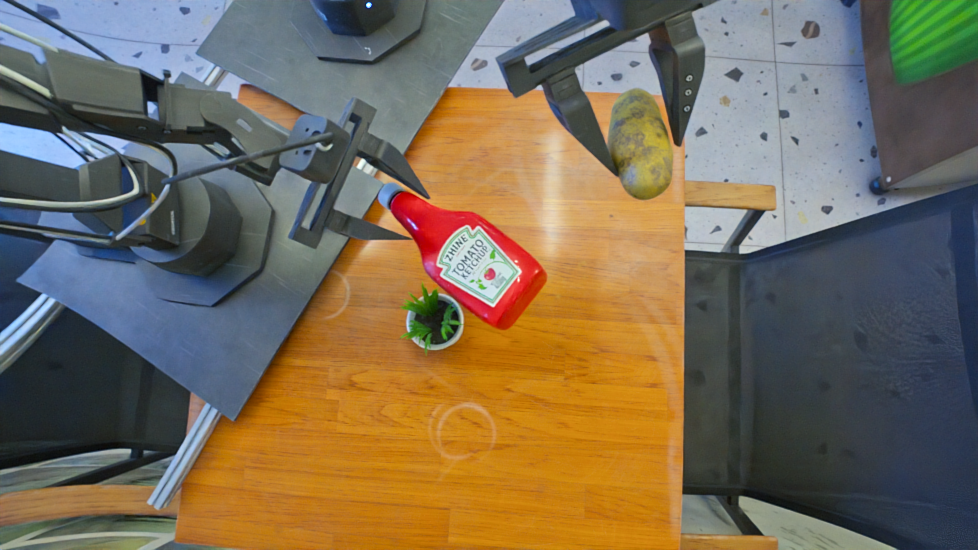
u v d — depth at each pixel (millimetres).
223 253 675
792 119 1512
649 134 376
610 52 1567
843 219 1458
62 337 929
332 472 680
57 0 1664
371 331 707
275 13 763
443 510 667
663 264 706
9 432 876
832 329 810
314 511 673
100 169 540
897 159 1317
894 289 707
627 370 685
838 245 805
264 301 692
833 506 763
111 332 694
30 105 378
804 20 1562
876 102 1382
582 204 724
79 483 875
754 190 812
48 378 912
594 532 655
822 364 824
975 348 616
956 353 631
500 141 743
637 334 692
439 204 732
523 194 729
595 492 663
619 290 702
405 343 703
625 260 709
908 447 672
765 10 1572
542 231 720
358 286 718
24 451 889
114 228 540
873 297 739
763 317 968
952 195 651
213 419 679
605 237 715
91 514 774
